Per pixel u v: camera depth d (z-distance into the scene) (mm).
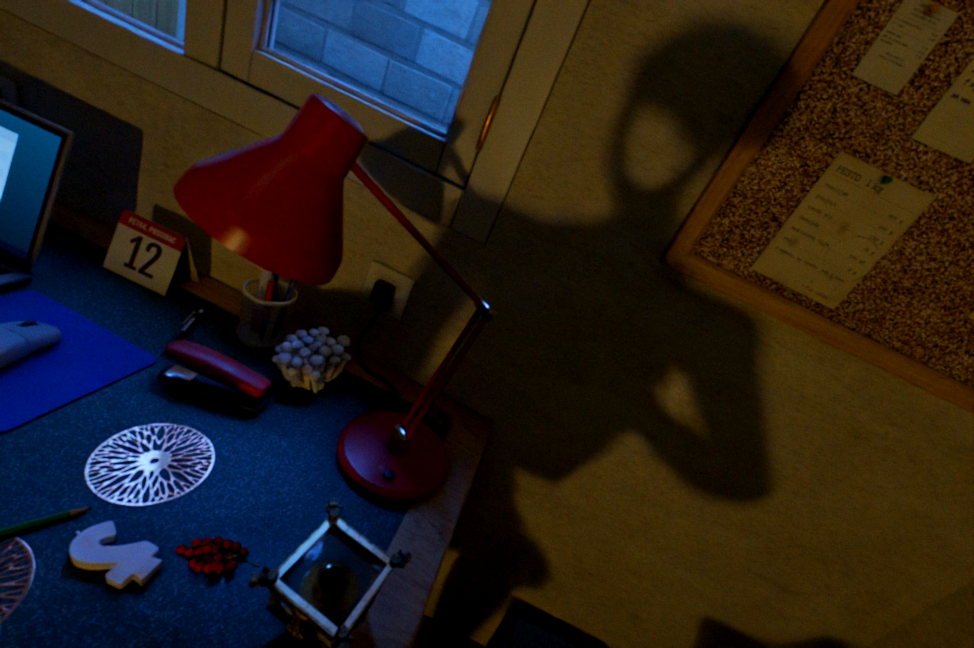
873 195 546
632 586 915
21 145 618
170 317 709
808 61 504
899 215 548
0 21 740
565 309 711
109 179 815
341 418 673
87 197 843
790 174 558
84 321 628
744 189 577
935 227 545
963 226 538
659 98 569
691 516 813
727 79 545
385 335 811
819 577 801
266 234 312
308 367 652
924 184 531
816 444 703
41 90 774
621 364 726
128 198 822
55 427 491
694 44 539
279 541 484
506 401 807
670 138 583
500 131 628
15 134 617
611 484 826
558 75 585
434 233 711
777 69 530
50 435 482
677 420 743
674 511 817
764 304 618
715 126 567
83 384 545
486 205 674
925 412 646
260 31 671
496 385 798
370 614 460
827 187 554
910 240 557
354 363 798
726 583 855
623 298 682
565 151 619
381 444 633
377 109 664
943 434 652
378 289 734
